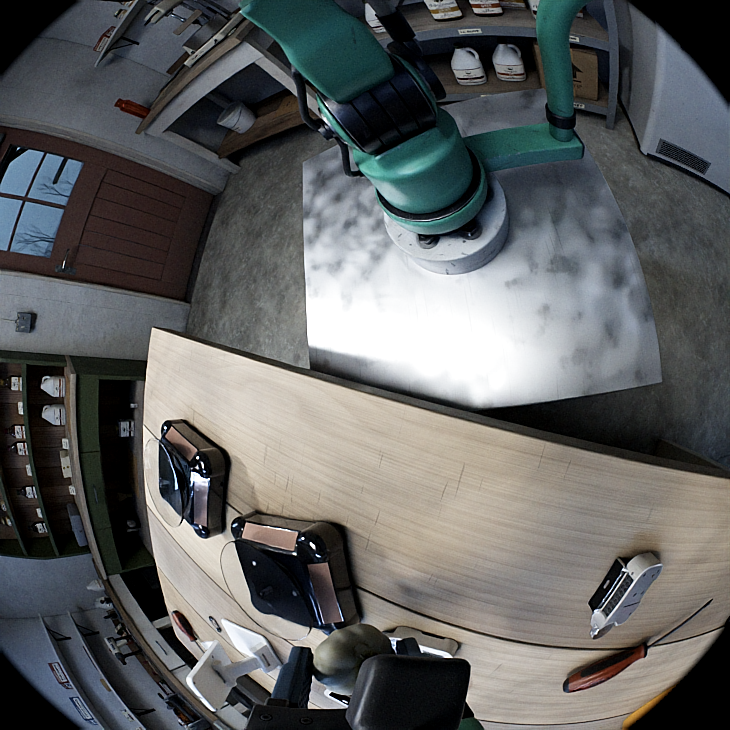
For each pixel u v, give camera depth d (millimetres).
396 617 176
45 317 1016
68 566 1055
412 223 252
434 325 339
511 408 914
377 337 375
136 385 1394
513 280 294
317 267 429
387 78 118
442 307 335
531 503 143
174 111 992
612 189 692
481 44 743
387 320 369
